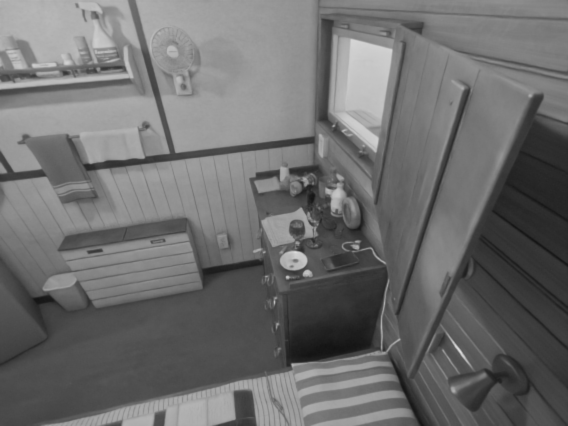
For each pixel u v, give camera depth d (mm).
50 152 1546
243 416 1055
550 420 608
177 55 1424
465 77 360
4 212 1773
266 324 1993
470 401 660
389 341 1285
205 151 1796
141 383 1718
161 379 1732
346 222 1403
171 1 1366
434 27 753
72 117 1557
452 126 372
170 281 2148
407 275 530
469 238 332
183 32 1324
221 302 2153
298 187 1621
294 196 1652
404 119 636
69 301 2085
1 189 1696
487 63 626
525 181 582
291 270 1208
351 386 1046
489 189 296
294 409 1091
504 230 645
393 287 652
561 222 529
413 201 541
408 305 537
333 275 1136
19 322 1804
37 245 1941
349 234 1372
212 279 2335
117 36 1400
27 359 1867
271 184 1757
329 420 970
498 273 678
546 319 584
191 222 2073
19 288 1948
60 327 2044
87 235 1905
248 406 1088
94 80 1363
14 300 1742
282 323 1306
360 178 1317
